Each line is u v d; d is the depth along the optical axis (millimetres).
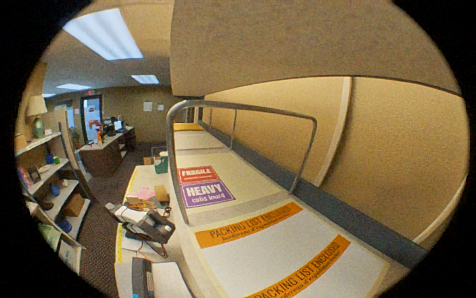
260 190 277
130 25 355
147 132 3873
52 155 431
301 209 213
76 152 2035
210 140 615
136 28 427
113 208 327
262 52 142
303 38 85
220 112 934
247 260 104
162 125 4067
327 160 281
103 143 1693
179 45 119
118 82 2179
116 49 639
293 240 139
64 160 585
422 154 86
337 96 249
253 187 287
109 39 407
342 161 255
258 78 304
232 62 197
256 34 94
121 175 1900
